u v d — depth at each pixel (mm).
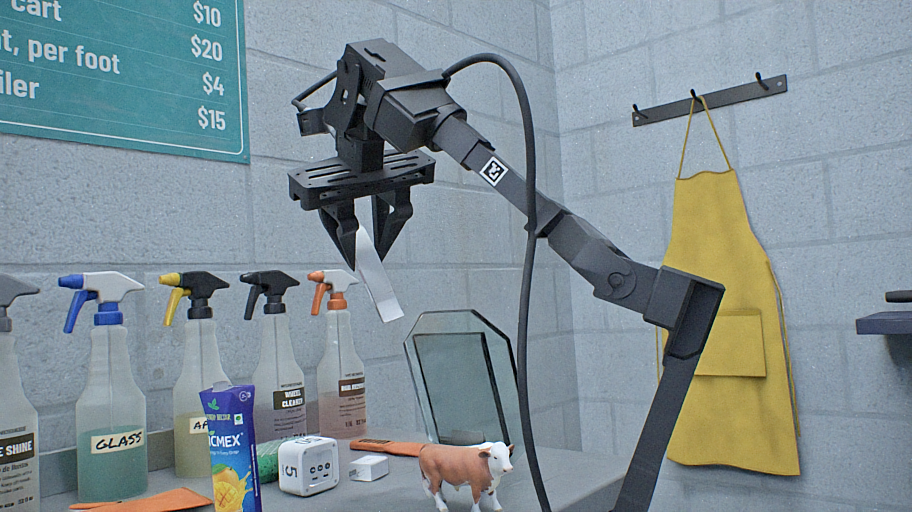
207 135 1161
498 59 491
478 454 705
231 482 658
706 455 1718
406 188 677
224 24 1206
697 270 1733
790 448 1576
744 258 1650
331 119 622
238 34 1226
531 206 496
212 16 1189
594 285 472
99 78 1032
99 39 1037
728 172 1679
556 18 2073
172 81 1121
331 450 868
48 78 977
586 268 475
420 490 836
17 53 949
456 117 559
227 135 1191
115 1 1061
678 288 453
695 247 1739
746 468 1642
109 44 1048
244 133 1218
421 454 762
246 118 1224
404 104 539
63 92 991
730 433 1668
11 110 937
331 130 668
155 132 1092
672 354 478
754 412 1642
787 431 1580
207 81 1170
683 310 454
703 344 471
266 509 796
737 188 1667
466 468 721
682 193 1757
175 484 941
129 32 1073
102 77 1035
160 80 1106
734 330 1658
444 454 744
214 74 1182
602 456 949
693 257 1743
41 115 966
